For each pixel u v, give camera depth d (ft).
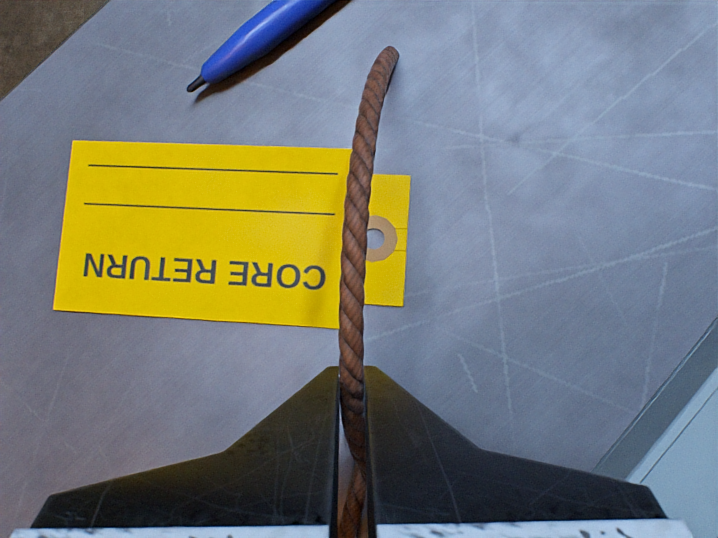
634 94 0.547
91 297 0.577
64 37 3.913
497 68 0.563
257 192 0.571
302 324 0.553
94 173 0.590
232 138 0.583
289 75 0.584
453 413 0.533
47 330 0.581
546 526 0.242
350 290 0.391
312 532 0.239
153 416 0.561
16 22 3.962
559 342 0.530
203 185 0.577
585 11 0.560
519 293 0.539
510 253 0.543
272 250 0.563
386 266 0.550
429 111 0.565
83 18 3.913
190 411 0.558
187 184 0.579
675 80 0.544
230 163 0.577
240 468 0.291
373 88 0.450
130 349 0.571
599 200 0.540
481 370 0.535
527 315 0.536
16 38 3.949
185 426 0.557
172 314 0.567
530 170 0.549
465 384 0.535
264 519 0.255
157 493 0.268
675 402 0.467
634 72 0.549
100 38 0.609
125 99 0.599
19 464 0.570
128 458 0.560
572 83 0.554
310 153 0.569
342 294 0.393
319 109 0.577
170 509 0.260
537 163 0.549
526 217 0.545
